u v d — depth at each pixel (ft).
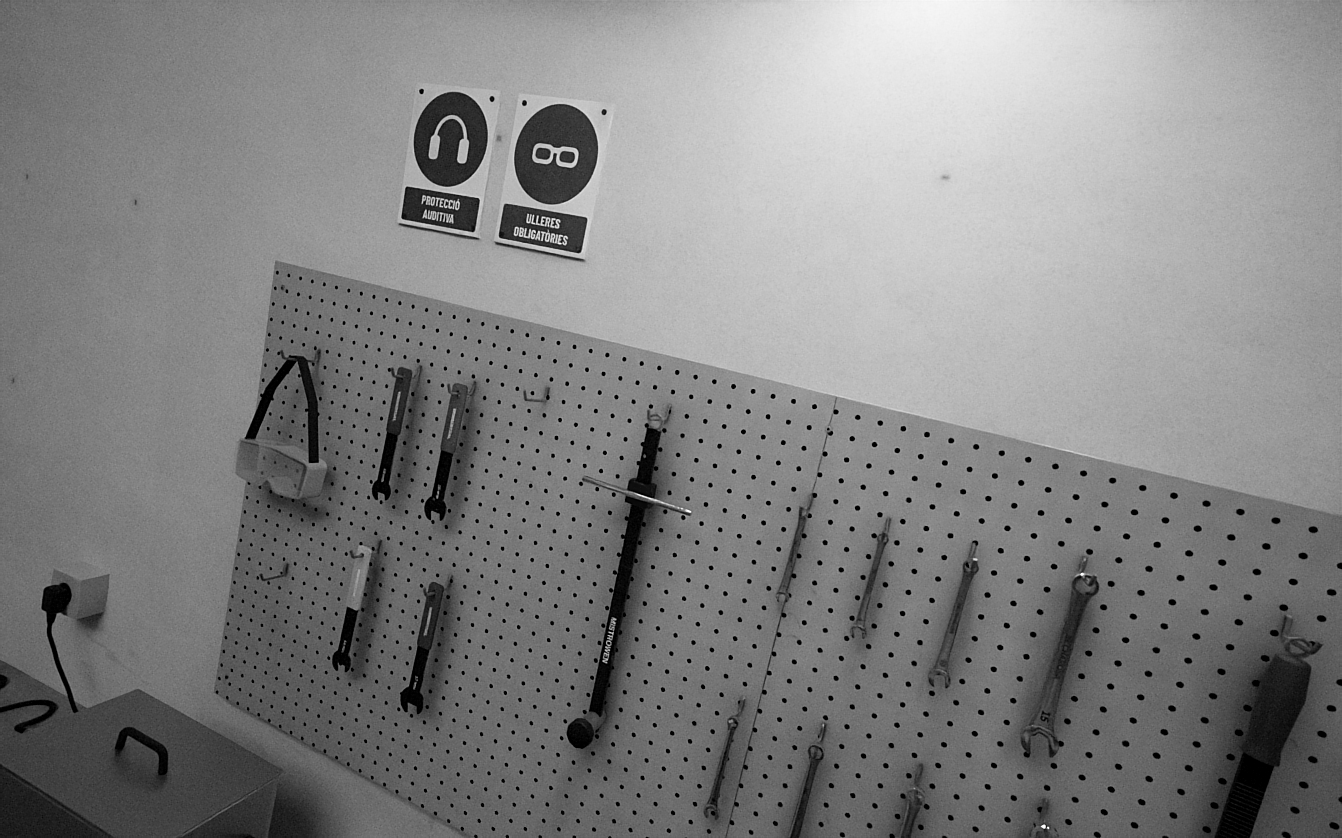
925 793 2.524
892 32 2.495
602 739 3.024
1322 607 2.080
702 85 2.770
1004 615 2.390
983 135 2.402
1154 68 2.218
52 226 4.378
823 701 2.645
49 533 4.573
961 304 2.456
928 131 2.467
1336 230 2.082
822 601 2.625
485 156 3.160
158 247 4.045
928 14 2.448
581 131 2.969
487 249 3.203
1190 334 2.217
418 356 3.291
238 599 3.849
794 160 2.649
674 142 2.828
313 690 3.671
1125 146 2.254
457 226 3.241
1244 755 2.083
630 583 2.931
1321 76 2.080
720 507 2.758
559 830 3.134
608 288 2.979
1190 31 2.182
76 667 4.538
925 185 2.480
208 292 3.917
